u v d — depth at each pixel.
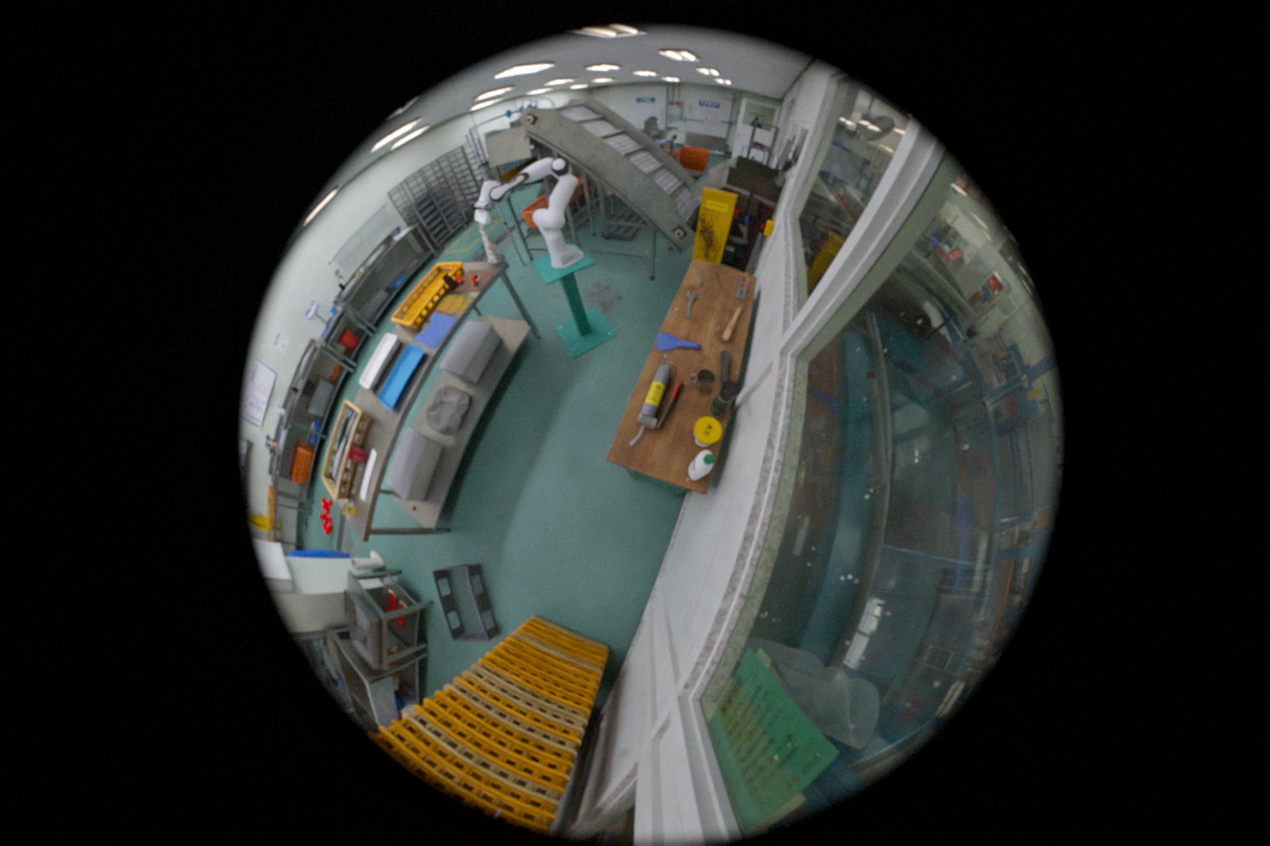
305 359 1.102
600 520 1.631
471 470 1.711
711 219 1.344
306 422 1.483
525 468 1.727
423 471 1.380
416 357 1.052
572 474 1.721
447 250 2.785
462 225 3.093
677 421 0.996
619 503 1.667
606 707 1.142
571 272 1.323
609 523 1.626
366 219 1.203
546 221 0.997
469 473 1.704
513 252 2.557
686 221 1.599
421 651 1.164
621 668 1.289
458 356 1.574
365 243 1.484
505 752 0.291
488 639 1.184
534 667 0.855
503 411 1.861
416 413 1.858
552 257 1.275
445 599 1.295
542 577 1.499
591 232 2.633
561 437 1.801
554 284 2.302
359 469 0.847
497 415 1.851
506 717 0.472
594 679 0.951
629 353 2.020
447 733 0.238
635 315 2.149
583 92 2.588
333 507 1.480
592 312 2.147
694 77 1.555
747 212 1.280
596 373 1.962
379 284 2.212
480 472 1.709
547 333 2.092
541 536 1.586
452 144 1.561
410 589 1.360
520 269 2.419
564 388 1.921
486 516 1.611
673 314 1.164
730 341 1.120
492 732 0.361
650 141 1.286
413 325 1.086
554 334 2.087
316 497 1.472
